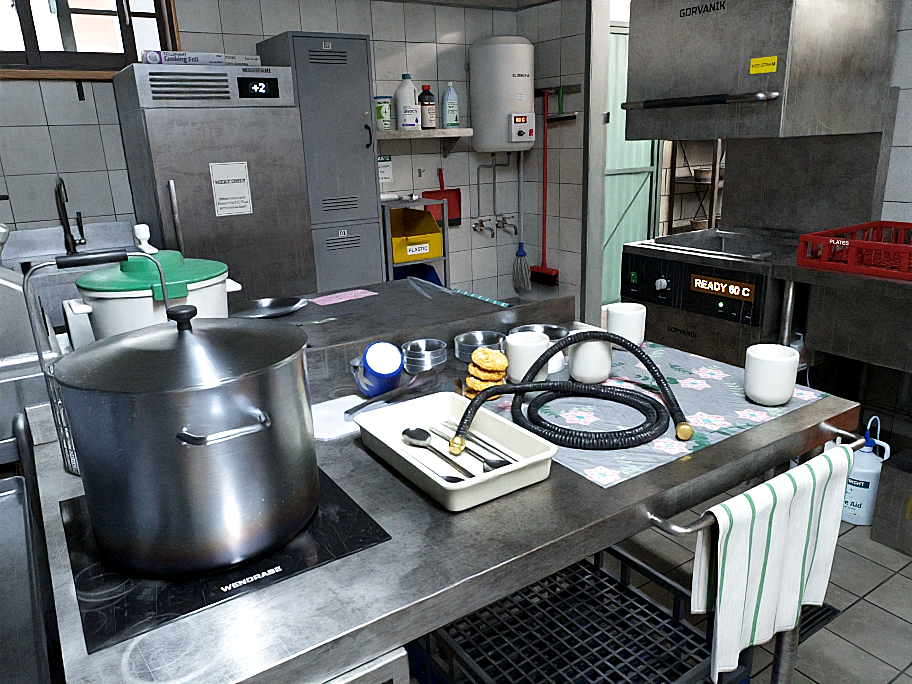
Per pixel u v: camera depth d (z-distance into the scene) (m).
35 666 0.691
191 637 0.651
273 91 2.860
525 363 1.223
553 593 1.579
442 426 1.095
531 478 0.899
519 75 3.759
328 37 3.077
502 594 0.757
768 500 0.923
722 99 2.188
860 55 2.270
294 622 0.666
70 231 3.017
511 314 1.565
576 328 1.619
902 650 1.741
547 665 1.371
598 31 3.662
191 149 2.685
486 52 3.728
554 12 3.847
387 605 0.686
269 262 2.961
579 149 3.888
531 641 1.574
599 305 4.145
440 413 1.121
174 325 0.800
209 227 2.790
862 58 2.280
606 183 4.871
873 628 1.820
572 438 1.003
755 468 0.992
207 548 0.719
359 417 1.035
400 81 3.799
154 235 2.865
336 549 0.775
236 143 2.773
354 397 1.228
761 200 2.904
